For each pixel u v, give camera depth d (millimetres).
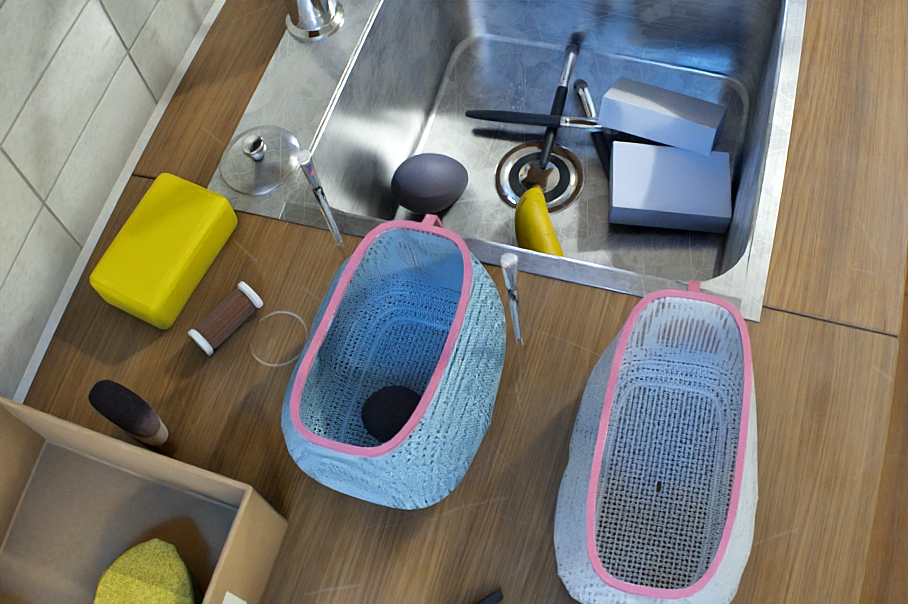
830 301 695
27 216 695
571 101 1034
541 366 696
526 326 711
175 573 614
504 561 636
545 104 1035
